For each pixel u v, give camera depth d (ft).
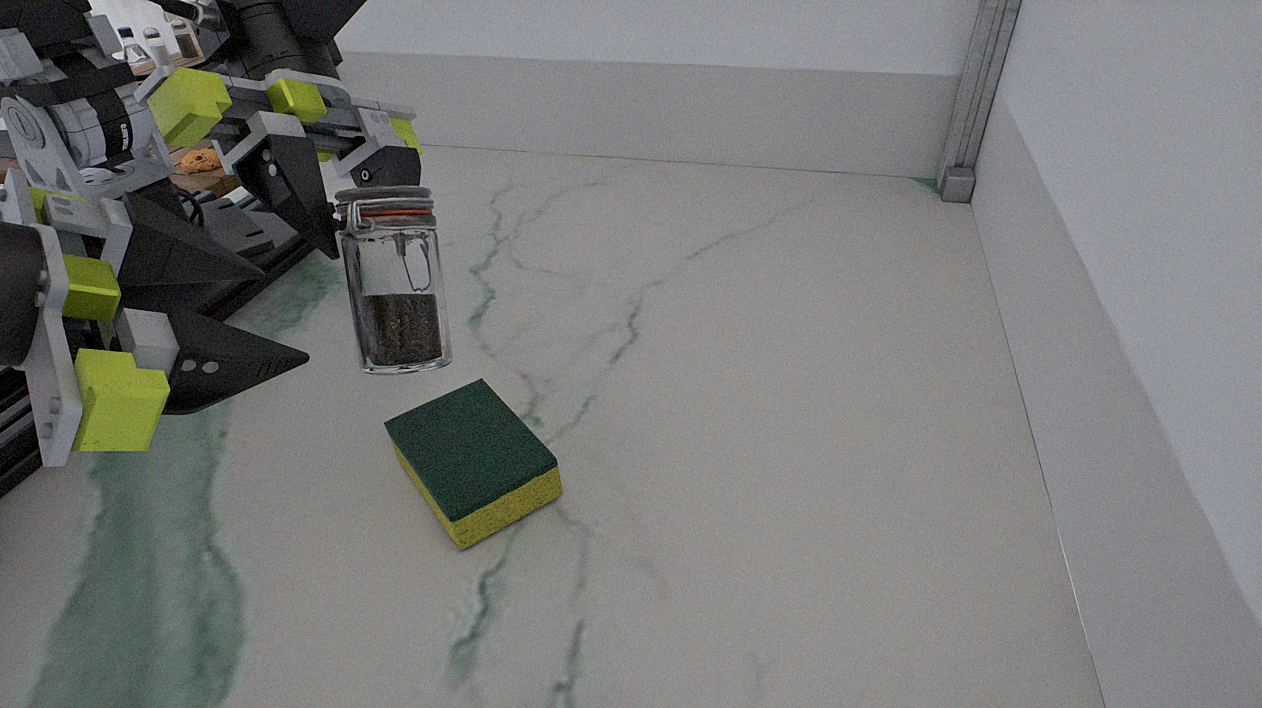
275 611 1.222
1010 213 1.901
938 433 1.519
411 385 1.707
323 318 1.955
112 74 1.672
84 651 1.173
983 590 1.211
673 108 2.645
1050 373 1.450
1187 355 0.960
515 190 2.601
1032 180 1.750
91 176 1.858
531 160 2.829
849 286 2.002
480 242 2.284
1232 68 0.949
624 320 1.901
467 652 1.150
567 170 2.736
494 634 1.174
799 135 2.589
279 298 2.047
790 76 2.473
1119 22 1.349
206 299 1.822
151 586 1.271
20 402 1.541
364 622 1.199
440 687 1.104
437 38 2.708
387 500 1.416
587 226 2.351
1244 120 0.905
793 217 2.356
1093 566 1.145
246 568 1.295
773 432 1.537
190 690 1.113
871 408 1.589
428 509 1.394
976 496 1.377
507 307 1.970
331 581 1.267
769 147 2.644
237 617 1.215
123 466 1.517
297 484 1.459
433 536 1.340
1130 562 1.032
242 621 1.208
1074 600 1.190
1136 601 1.001
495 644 1.159
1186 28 1.088
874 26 2.314
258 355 0.950
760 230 2.289
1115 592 1.063
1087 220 1.369
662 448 1.509
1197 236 0.976
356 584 1.260
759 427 1.551
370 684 1.112
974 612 1.178
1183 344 0.973
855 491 1.396
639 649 1.144
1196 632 0.857
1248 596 0.775
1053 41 1.738
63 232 0.956
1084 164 1.425
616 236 2.287
